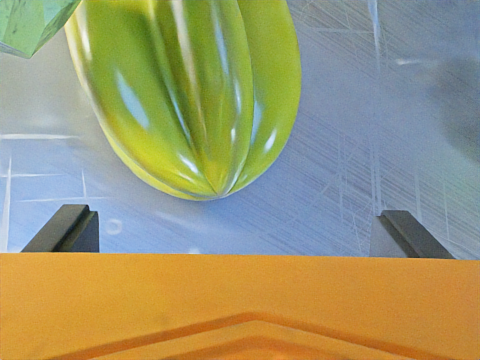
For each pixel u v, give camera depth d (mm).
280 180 261
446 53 304
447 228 282
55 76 240
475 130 299
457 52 306
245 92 194
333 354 56
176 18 196
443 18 308
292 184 262
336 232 264
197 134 200
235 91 192
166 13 200
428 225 279
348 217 267
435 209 282
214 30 190
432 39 303
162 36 204
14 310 64
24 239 224
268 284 71
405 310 66
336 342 58
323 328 61
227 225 249
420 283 73
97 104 199
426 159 287
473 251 284
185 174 204
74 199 232
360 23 292
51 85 239
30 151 231
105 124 200
